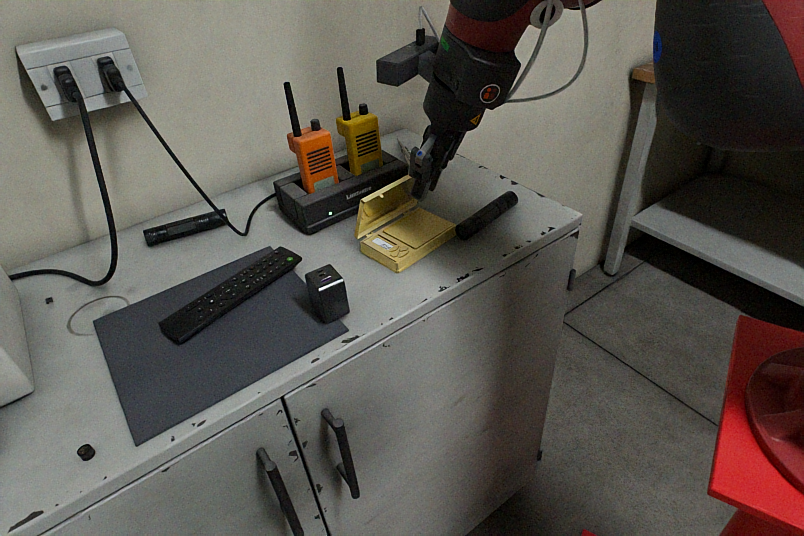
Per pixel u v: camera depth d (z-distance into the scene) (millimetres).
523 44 1140
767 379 494
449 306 655
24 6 613
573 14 1191
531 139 1318
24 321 643
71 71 626
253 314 619
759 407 470
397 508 843
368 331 588
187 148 807
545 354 906
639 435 1339
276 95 853
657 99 1442
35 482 464
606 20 1272
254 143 870
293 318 609
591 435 1348
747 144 340
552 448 1326
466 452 902
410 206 762
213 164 845
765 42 291
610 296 1765
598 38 1287
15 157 679
